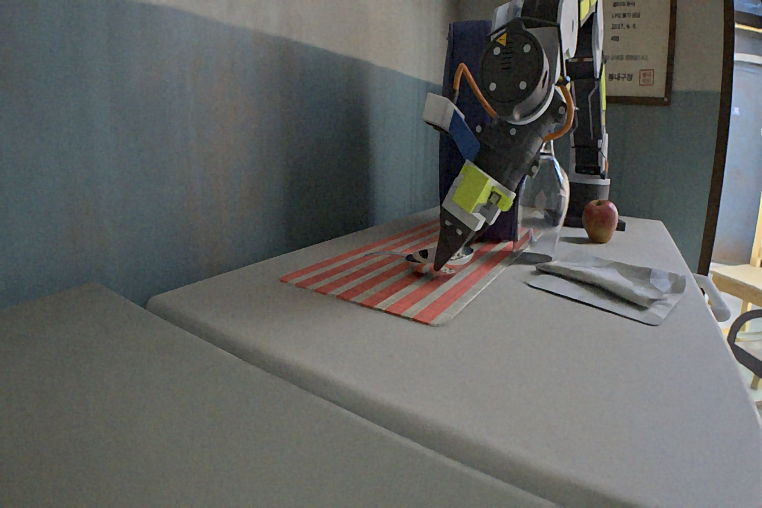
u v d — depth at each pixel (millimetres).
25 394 181
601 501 175
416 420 230
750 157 3549
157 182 459
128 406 180
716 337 321
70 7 344
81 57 363
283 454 157
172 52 449
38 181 347
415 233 691
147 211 453
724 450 192
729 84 801
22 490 125
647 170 947
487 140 405
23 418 163
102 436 159
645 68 899
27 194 340
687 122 874
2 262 327
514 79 334
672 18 836
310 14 636
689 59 843
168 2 433
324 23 667
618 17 908
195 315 361
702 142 863
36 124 337
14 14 296
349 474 148
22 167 332
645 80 904
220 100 517
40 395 182
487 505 135
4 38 293
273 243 637
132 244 442
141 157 437
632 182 973
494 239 641
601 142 730
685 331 334
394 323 350
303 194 682
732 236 3790
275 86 596
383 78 847
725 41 785
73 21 349
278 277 465
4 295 331
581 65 596
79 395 185
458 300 397
